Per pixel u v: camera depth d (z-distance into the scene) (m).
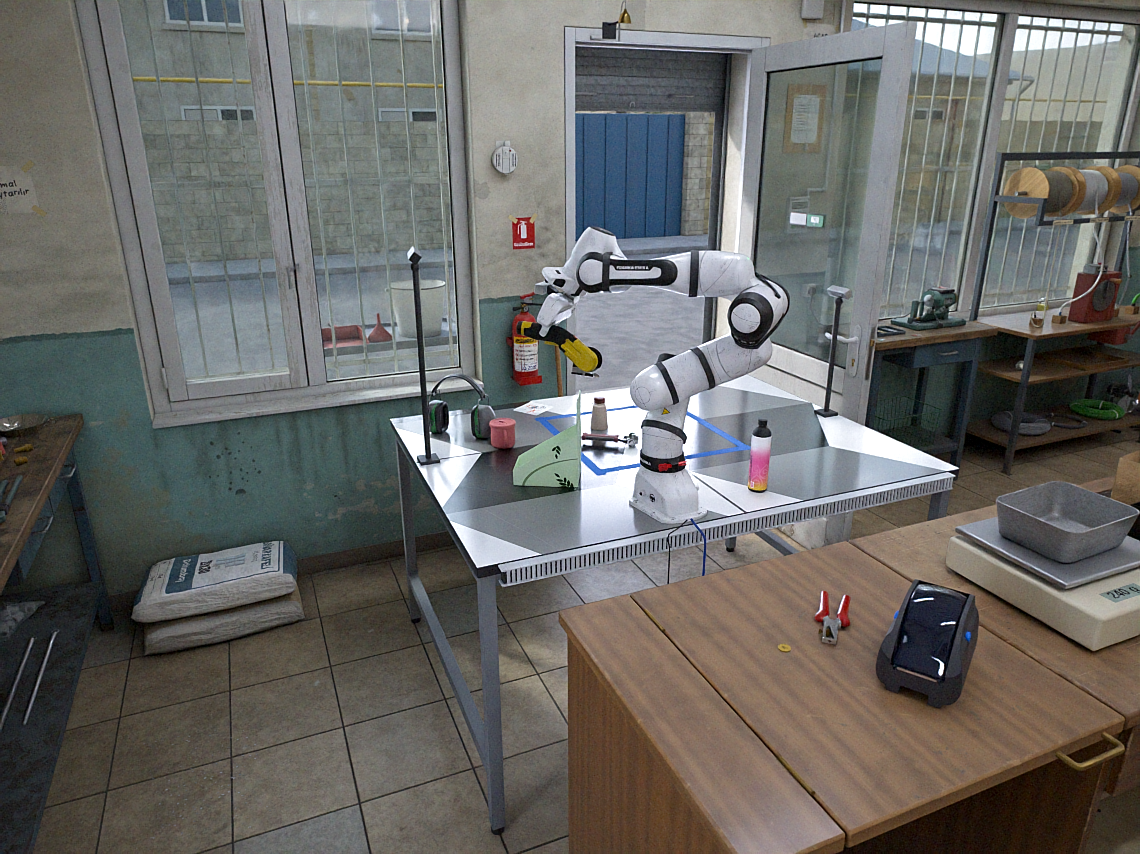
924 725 1.184
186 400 3.067
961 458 4.584
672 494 2.018
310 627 3.004
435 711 2.556
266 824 2.134
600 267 1.888
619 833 1.366
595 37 3.143
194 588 2.812
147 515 3.046
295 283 3.138
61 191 2.616
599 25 3.147
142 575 3.109
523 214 3.265
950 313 4.557
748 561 3.462
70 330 2.751
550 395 3.578
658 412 2.070
